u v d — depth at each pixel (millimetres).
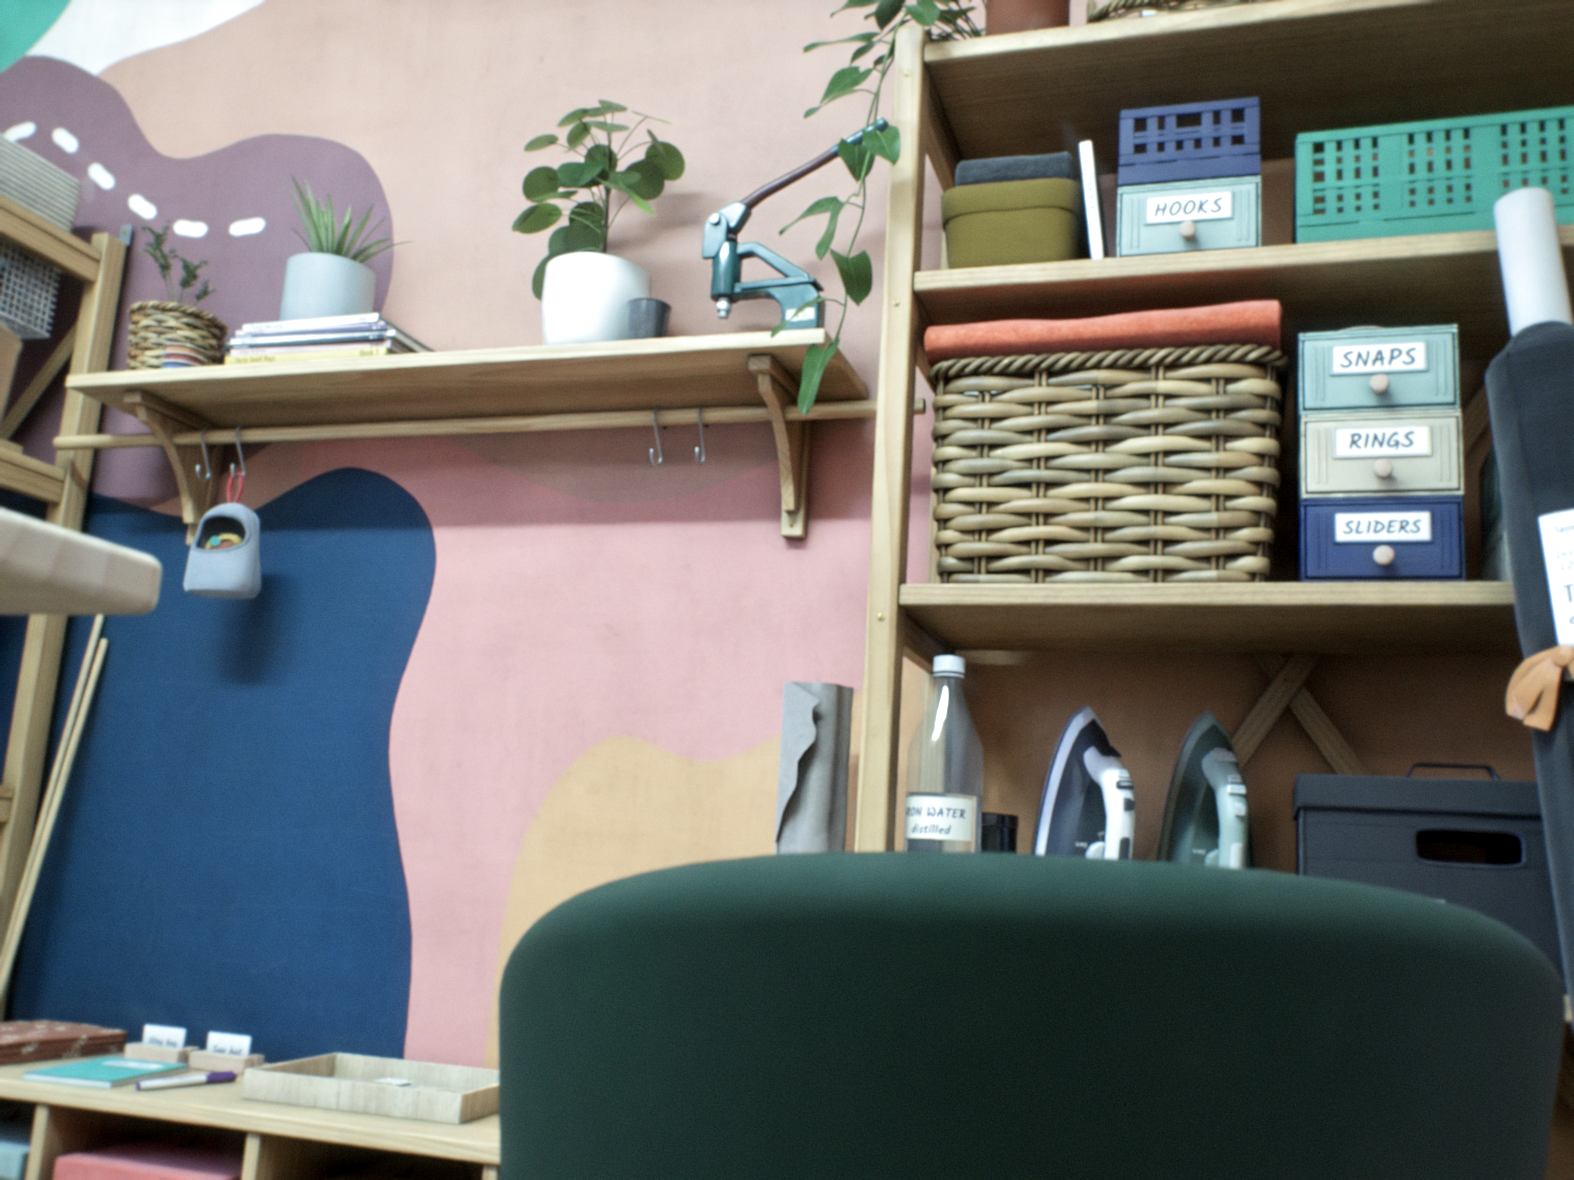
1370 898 563
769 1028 566
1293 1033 544
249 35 2486
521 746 2049
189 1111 1698
